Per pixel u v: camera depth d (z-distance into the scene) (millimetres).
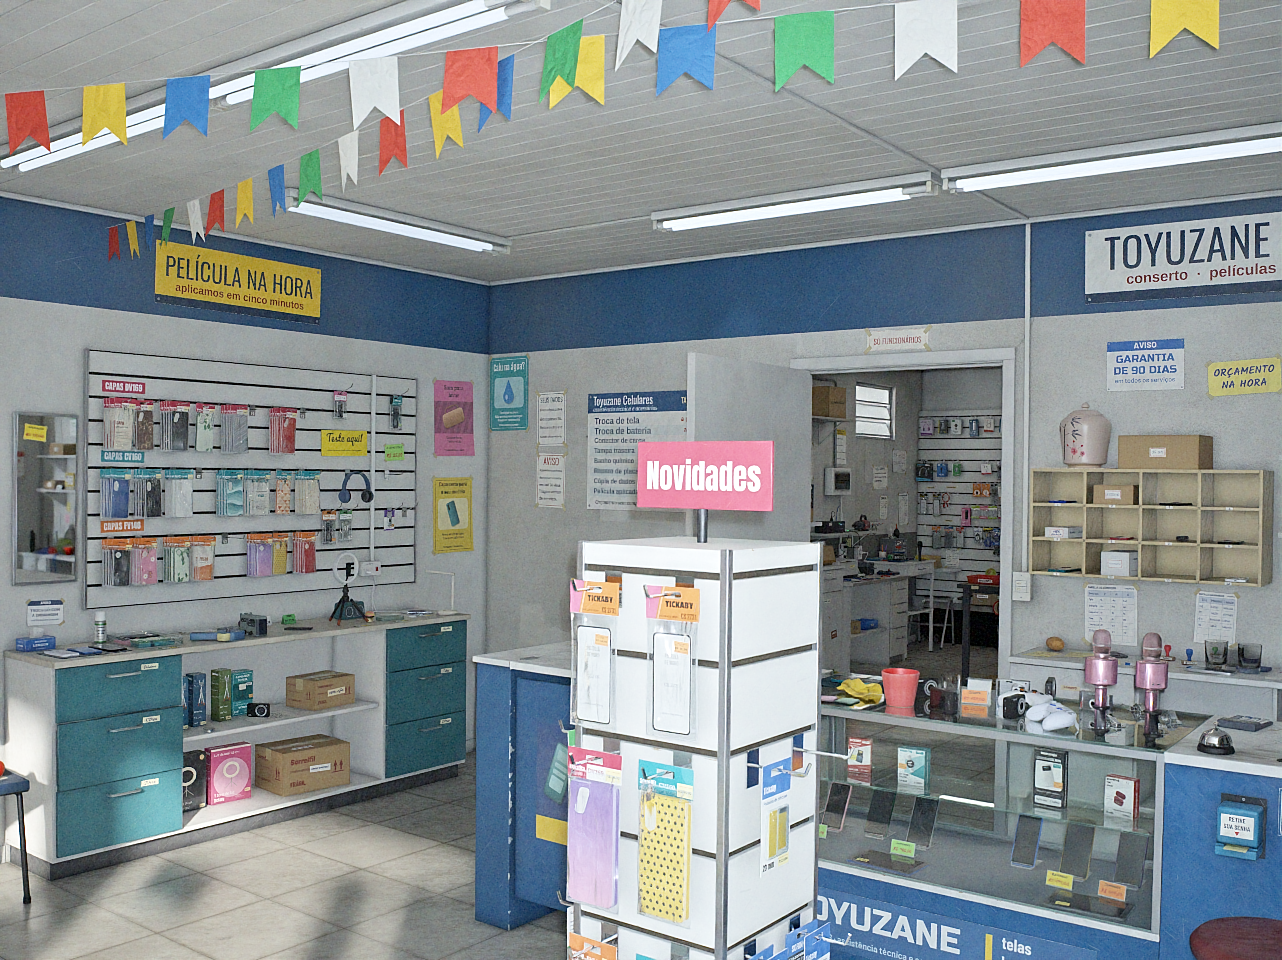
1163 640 4678
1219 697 4539
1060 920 2984
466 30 2763
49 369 4860
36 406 4819
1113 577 4565
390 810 5602
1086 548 4642
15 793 4236
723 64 3149
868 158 4107
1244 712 4485
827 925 1748
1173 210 4658
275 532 5735
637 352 6261
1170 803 2828
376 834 5223
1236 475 4510
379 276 6256
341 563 6059
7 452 4727
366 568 6147
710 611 1609
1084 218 4869
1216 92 3321
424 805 5697
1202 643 4590
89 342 4996
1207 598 4578
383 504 6275
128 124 3533
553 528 6608
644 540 1813
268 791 5531
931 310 5275
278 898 4407
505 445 6830
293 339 5829
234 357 5565
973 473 11303
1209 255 4575
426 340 6526
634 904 1685
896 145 3940
